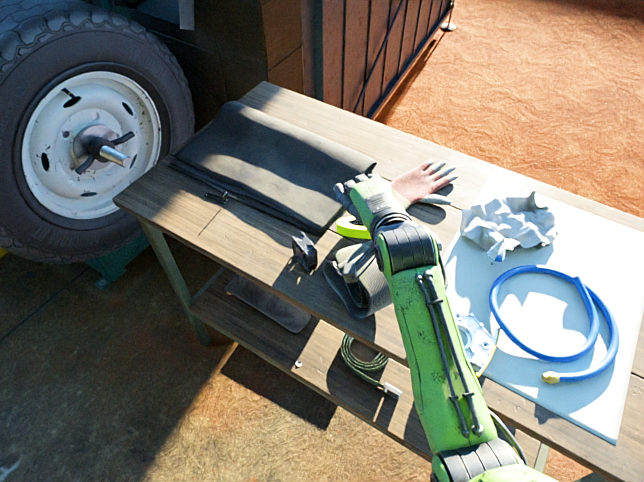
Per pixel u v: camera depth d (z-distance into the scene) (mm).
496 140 2450
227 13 1332
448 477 451
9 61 971
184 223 1003
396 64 2555
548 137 2466
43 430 1490
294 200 1024
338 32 1704
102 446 1458
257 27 1307
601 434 721
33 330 1719
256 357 1650
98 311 1771
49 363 1636
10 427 1496
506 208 993
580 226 998
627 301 877
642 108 2633
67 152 1242
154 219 1010
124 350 1667
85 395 1562
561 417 738
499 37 3164
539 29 3236
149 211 1026
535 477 350
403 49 2546
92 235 1358
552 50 3051
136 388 1577
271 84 1354
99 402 1547
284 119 1244
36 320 1746
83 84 1202
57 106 1149
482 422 489
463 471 450
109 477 1401
